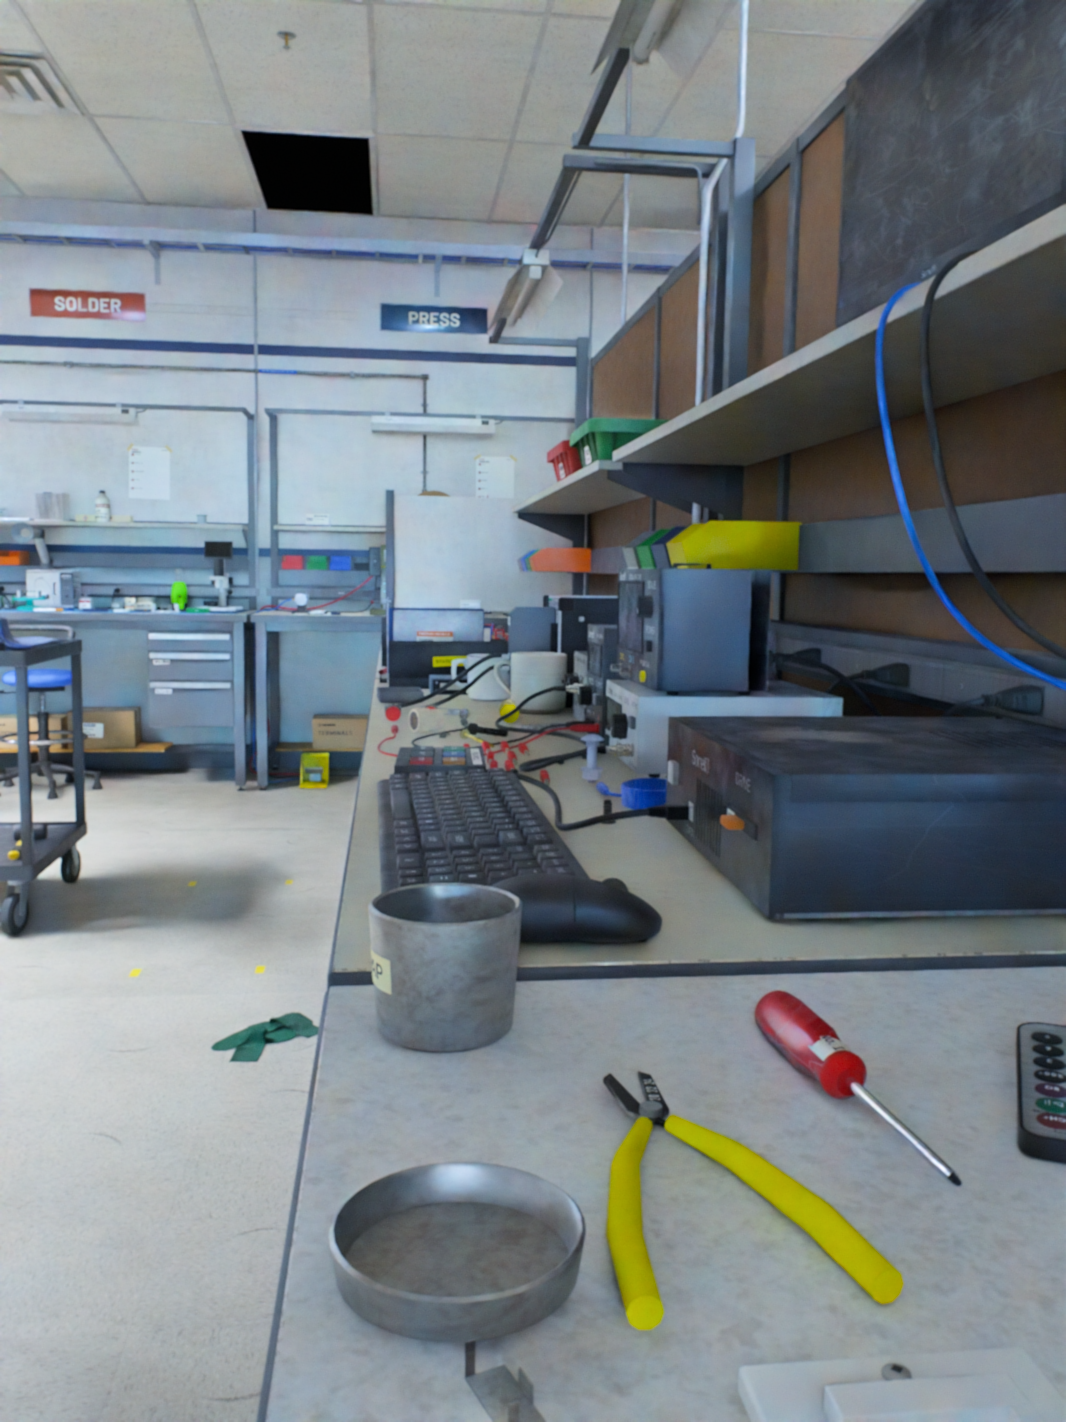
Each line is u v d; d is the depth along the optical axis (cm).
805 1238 38.6
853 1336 33.6
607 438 269.6
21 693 352.6
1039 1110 46.2
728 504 238.9
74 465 643.4
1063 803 74.3
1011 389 140.0
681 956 67.1
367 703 677.7
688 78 460.9
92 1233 199.6
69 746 629.3
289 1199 211.4
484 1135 45.3
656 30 164.9
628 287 668.7
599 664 149.5
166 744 651.6
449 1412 30.3
